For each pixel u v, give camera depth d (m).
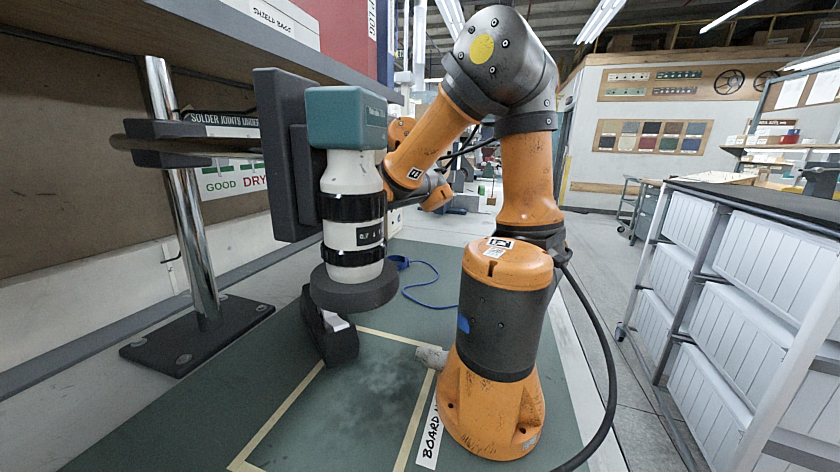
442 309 0.509
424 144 0.307
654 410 1.274
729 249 0.942
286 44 0.395
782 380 0.655
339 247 0.245
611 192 5.079
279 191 0.248
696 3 4.493
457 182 1.775
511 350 0.250
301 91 0.246
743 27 4.765
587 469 0.262
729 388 0.900
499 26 0.223
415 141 0.311
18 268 0.364
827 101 2.219
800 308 0.676
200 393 0.324
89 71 0.404
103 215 0.436
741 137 2.739
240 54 0.410
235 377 0.348
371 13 0.633
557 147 6.239
